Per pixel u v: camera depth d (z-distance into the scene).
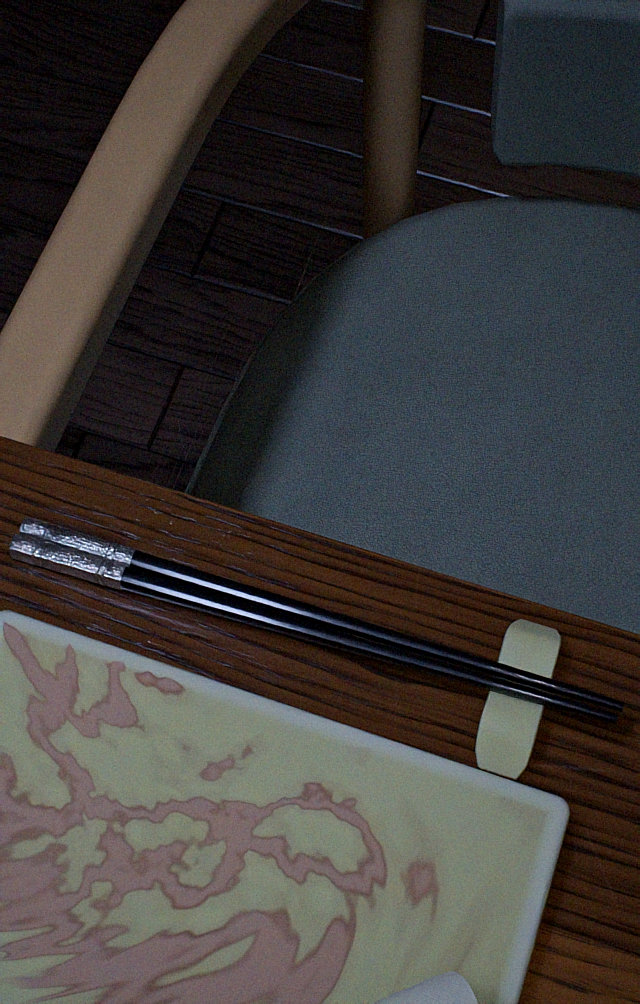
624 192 1.821
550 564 1.073
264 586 0.700
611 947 0.628
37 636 0.675
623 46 1.093
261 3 0.985
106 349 1.728
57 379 0.860
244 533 0.712
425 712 0.673
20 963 0.613
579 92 1.124
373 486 1.101
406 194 1.222
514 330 1.158
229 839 0.635
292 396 1.135
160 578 0.692
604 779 0.659
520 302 1.170
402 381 1.139
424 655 0.673
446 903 0.623
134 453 1.669
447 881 0.627
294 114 1.876
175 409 1.693
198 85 0.952
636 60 1.098
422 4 1.099
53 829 0.637
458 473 1.105
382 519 1.089
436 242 1.197
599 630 0.690
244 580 0.702
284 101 1.885
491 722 0.657
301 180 1.831
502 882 0.627
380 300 1.171
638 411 1.127
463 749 0.666
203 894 0.625
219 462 1.115
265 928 0.619
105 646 0.673
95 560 0.696
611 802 0.655
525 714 0.660
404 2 1.087
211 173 1.837
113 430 1.682
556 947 0.628
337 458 1.111
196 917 0.621
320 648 0.687
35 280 0.890
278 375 1.145
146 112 0.942
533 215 1.209
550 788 0.658
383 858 0.631
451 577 0.702
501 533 1.084
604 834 0.649
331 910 0.622
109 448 1.672
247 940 0.617
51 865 0.631
